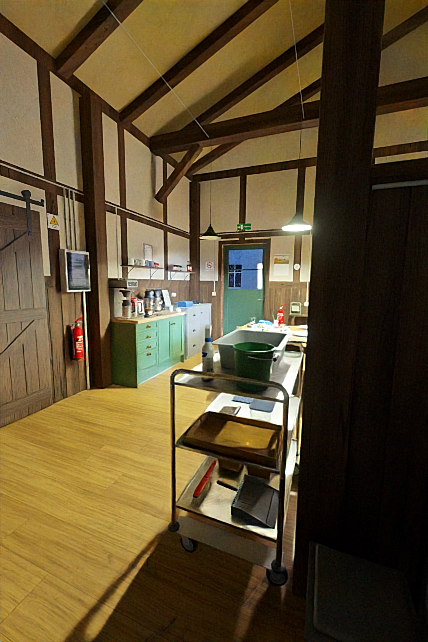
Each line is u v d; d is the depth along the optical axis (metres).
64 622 1.110
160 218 4.835
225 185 5.646
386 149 4.571
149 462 2.103
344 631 0.736
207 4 2.892
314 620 0.763
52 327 3.018
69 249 3.157
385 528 1.078
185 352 4.915
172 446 1.316
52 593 1.212
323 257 1.010
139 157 4.210
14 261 2.568
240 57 3.624
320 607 0.790
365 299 1.012
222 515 1.335
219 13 3.018
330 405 1.062
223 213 5.730
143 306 4.206
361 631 0.737
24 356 2.706
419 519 1.029
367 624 0.752
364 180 0.935
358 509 1.109
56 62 2.860
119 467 2.042
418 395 0.984
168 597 1.202
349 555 0.944
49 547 1.421
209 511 1.358
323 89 0.948
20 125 2.584
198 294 6.073
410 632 0.736
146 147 4.354
